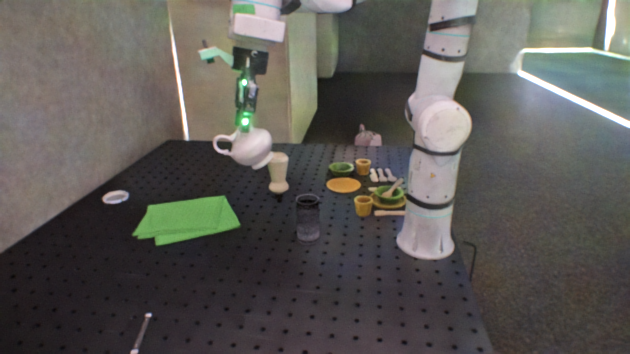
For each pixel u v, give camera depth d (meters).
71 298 0.965
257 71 0.806
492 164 3.593
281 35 0.769
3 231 1.529
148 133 2.542
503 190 3.104
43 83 1.696
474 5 0.930
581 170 3.438
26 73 1.609
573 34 11.064
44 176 1.718
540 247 2.388
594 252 2.333
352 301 0.940
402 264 1.069
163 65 2.703
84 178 1.968
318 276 1.028
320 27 6.093
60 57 1.786
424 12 7.667
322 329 0.862
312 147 1.935
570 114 5.084
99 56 2.048
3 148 1.517
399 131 4.536
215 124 3.016
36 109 1.664
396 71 8.166
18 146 1.583
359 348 0.813
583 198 2.960
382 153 1.845
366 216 1.309
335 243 1.166
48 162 1.738
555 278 2.123
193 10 2.702
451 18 0.931
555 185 3.172
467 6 0.921
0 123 1.501
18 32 1.566
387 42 7.963
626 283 2.077
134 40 2.353
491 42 7.740
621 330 1.786
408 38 7.887
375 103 5.784
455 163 1.009
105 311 0.922
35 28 1.646
